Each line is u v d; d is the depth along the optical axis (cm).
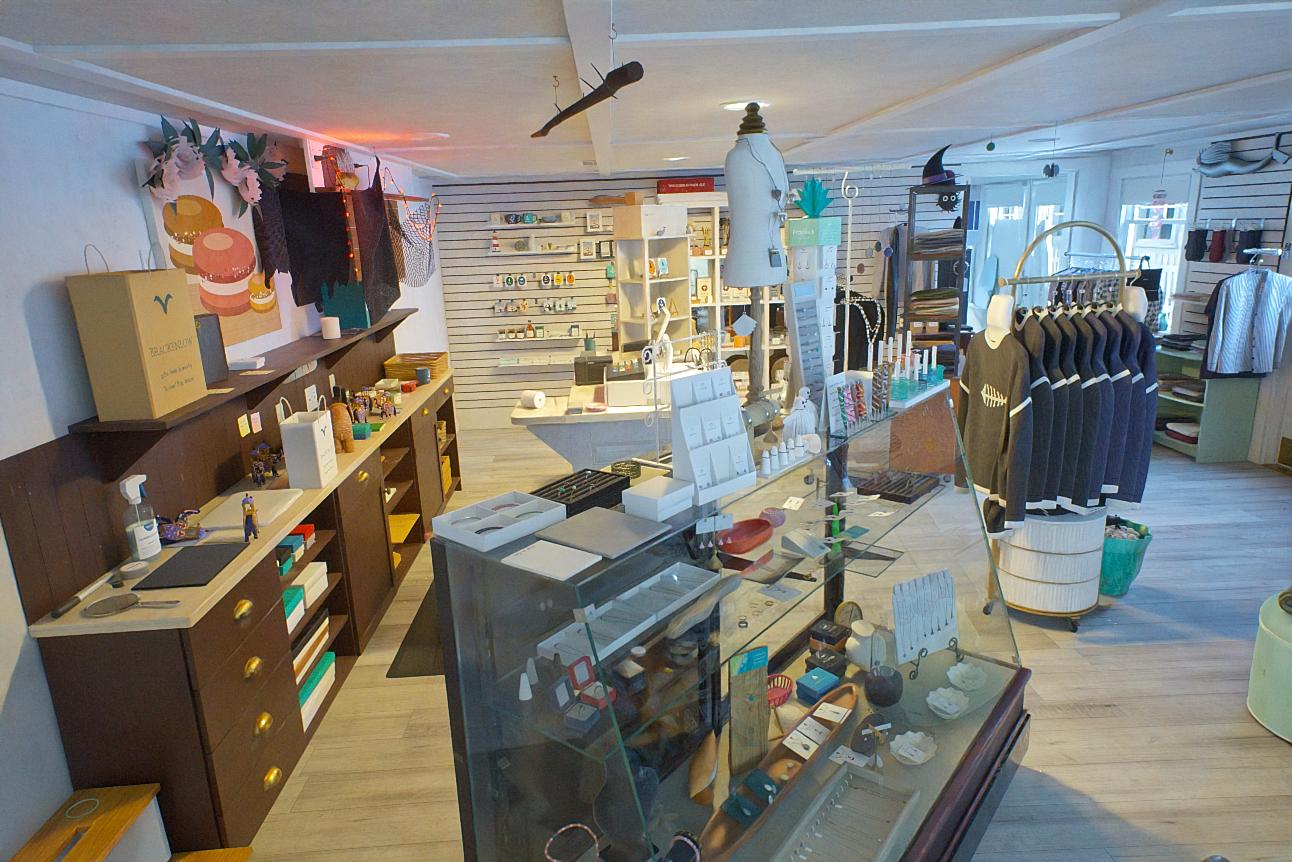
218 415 308.2
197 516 284.0
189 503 285.1
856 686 251.7
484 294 726.3
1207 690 315.8
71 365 229.5
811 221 229.5
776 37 181.6
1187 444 586.8
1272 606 291.4
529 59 201.7
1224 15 185.8
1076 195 727.2
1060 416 328.7
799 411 201.5
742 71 230.4
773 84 256.0
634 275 455.8
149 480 262.2
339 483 323.1
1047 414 326.8
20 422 209.6
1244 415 573.4
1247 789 263.9
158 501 266.6
